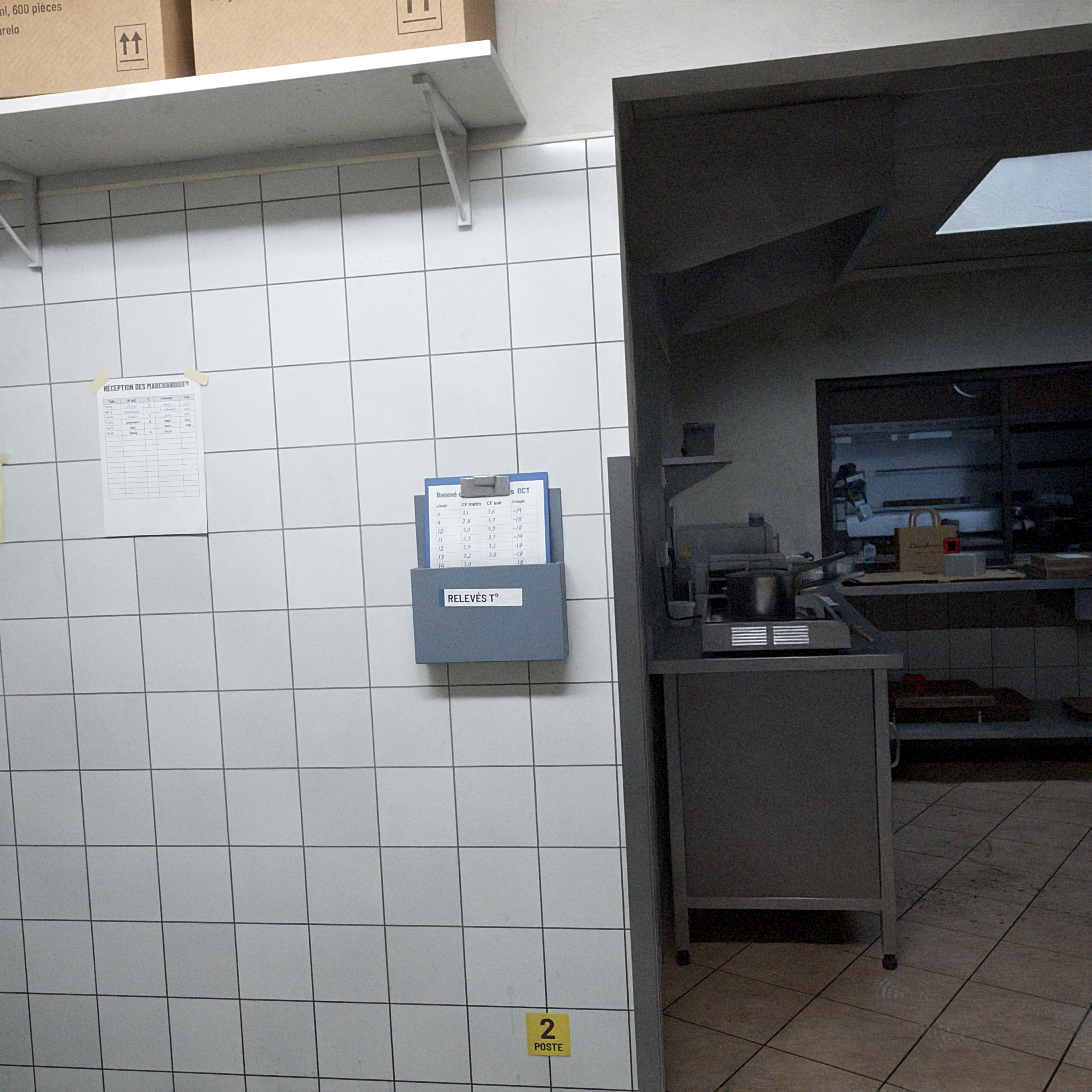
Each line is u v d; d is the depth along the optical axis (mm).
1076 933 3205
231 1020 2083
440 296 1930
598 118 1868
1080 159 4476
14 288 2064
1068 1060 2527
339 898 2031
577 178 1877
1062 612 4814
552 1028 1977
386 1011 2029
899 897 3545
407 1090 2032
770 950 3198
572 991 1968
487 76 1663
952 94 2900
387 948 2021
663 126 2961
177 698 2060
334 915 2035
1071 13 1736
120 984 2117
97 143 1872
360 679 1998
